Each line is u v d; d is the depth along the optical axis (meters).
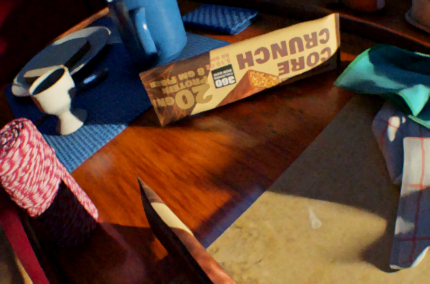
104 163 0.291
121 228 0.235
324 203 0.206
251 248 0.196
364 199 0.199
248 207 0.223
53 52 0.485
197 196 0.240
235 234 0.206
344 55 0.323
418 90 0.216
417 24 0.325
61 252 0.229
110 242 0.227
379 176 0.208
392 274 0.156
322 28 0.269
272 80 0.293
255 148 0.260
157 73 0.266
